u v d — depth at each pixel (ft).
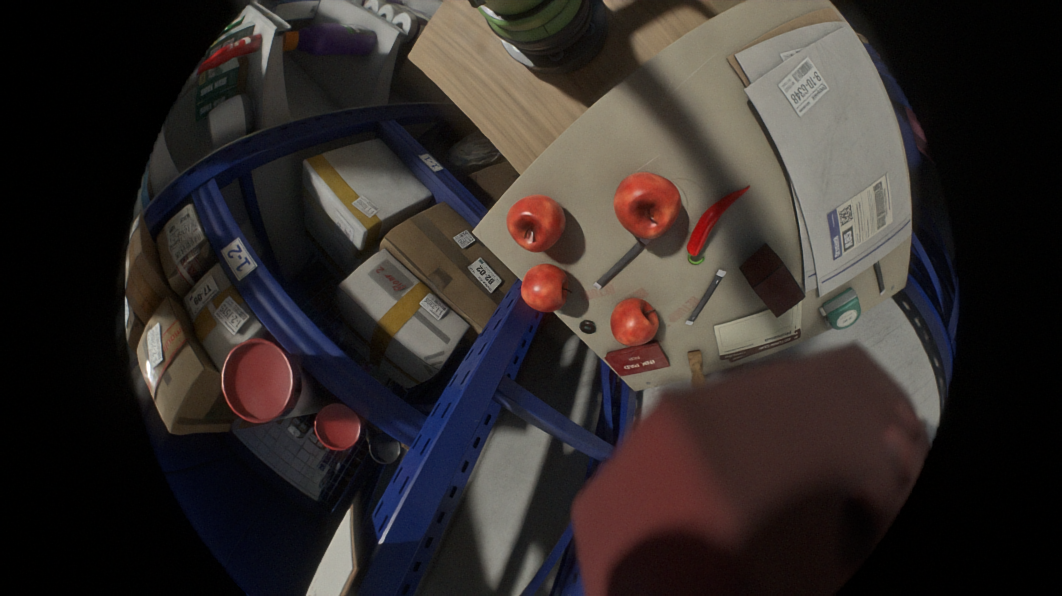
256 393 0.423
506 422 3.075
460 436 0.724
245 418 0.349
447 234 1.819
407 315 1.372
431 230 1.716
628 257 0.946
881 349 0.457
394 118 1.658
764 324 0.888
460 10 0.721
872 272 0.436
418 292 1.490
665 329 1.162
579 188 0.844
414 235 1.585
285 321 0.722
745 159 0.540
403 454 2.198
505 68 0.979
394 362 1.612
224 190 0.644
